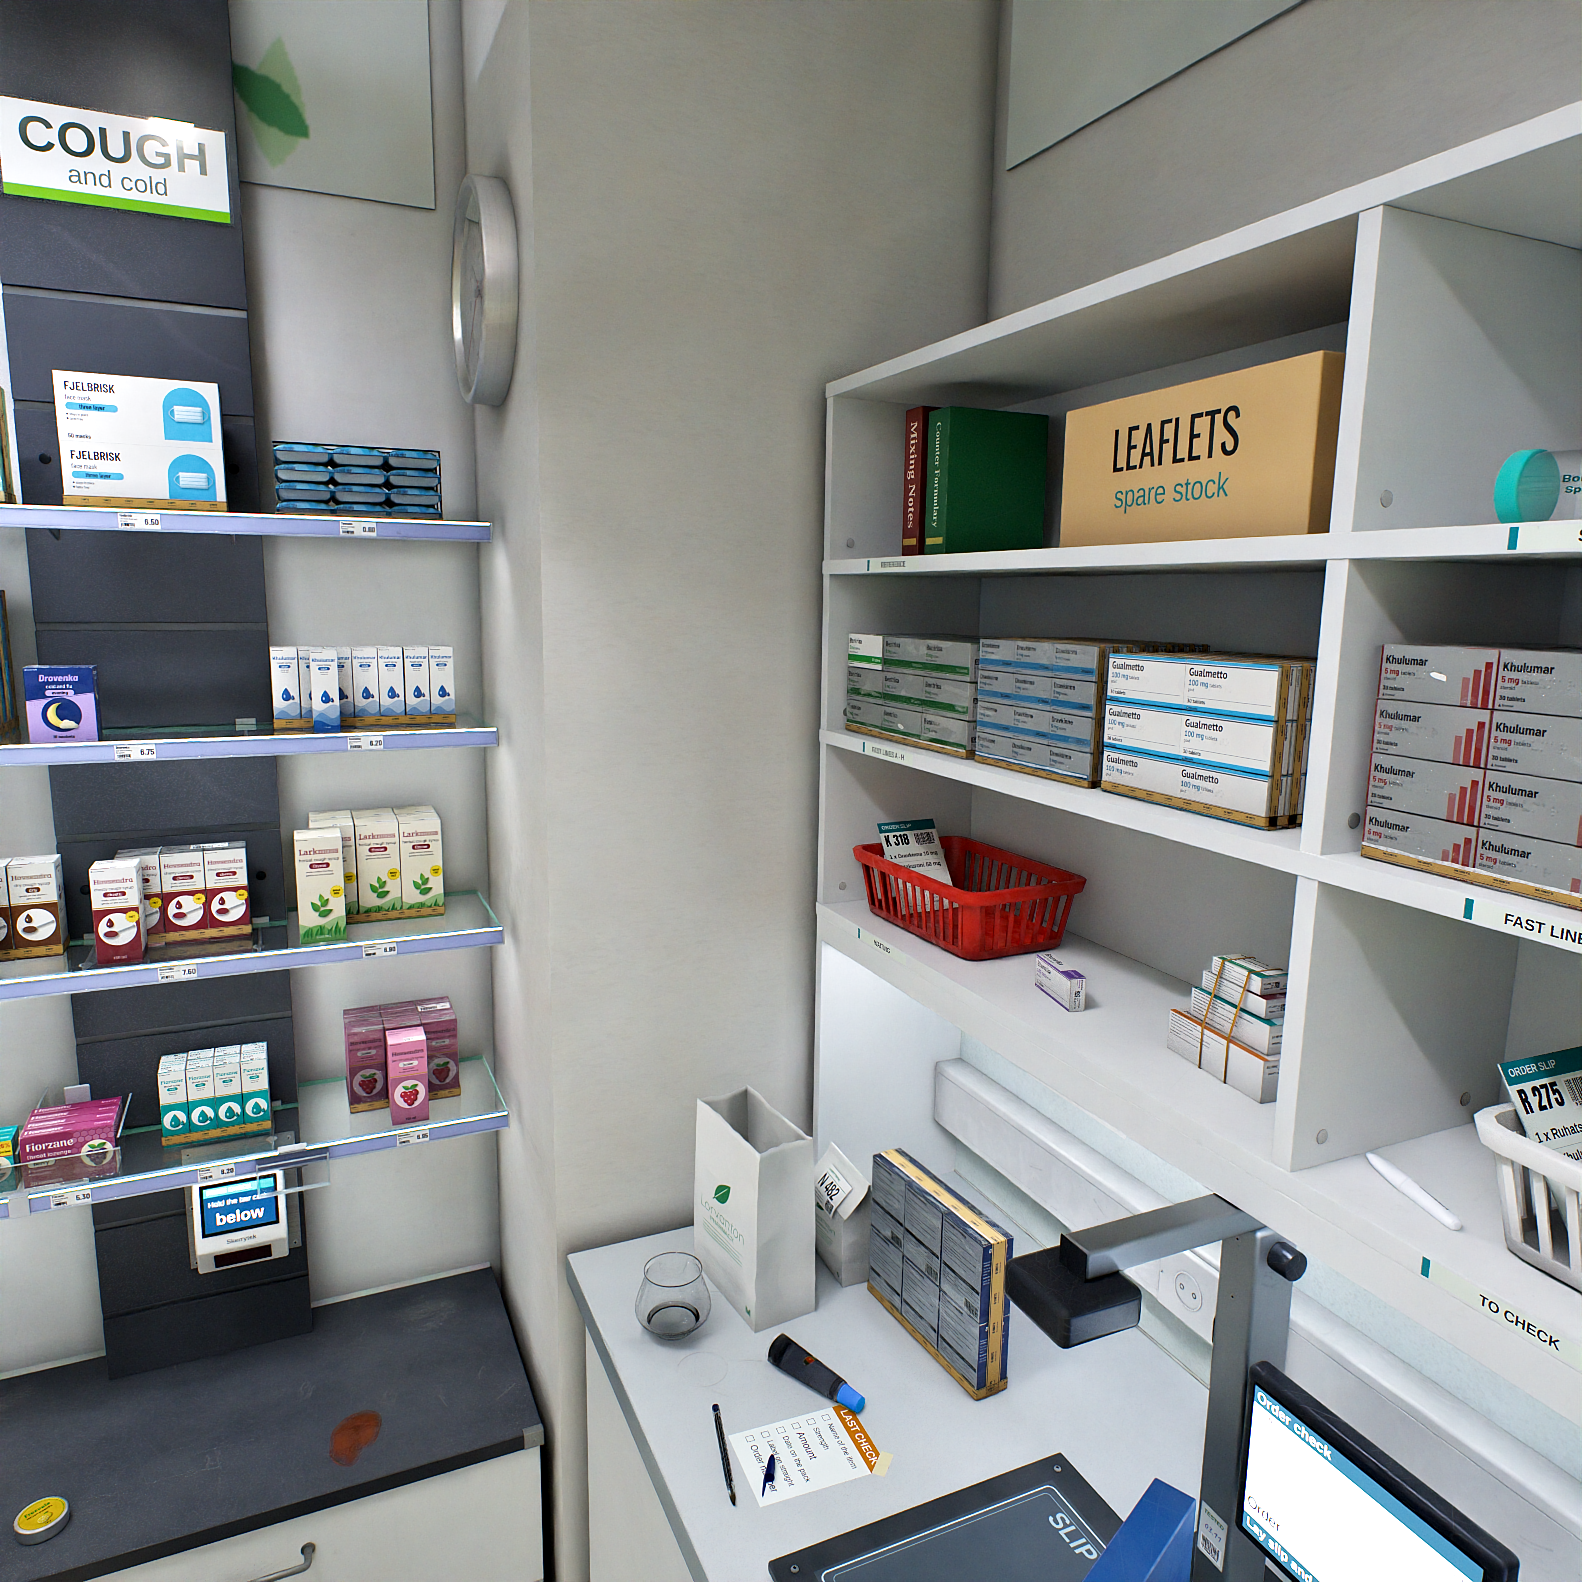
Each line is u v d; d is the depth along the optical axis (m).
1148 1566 0.825
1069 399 1.455
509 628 1.650
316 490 1.573
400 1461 1.607
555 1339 1.635
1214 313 1.055
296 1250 1.851
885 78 1.516
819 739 1.609
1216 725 0.965
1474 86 0.969
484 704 1.895
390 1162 1.974
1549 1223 0.741
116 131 1.509
